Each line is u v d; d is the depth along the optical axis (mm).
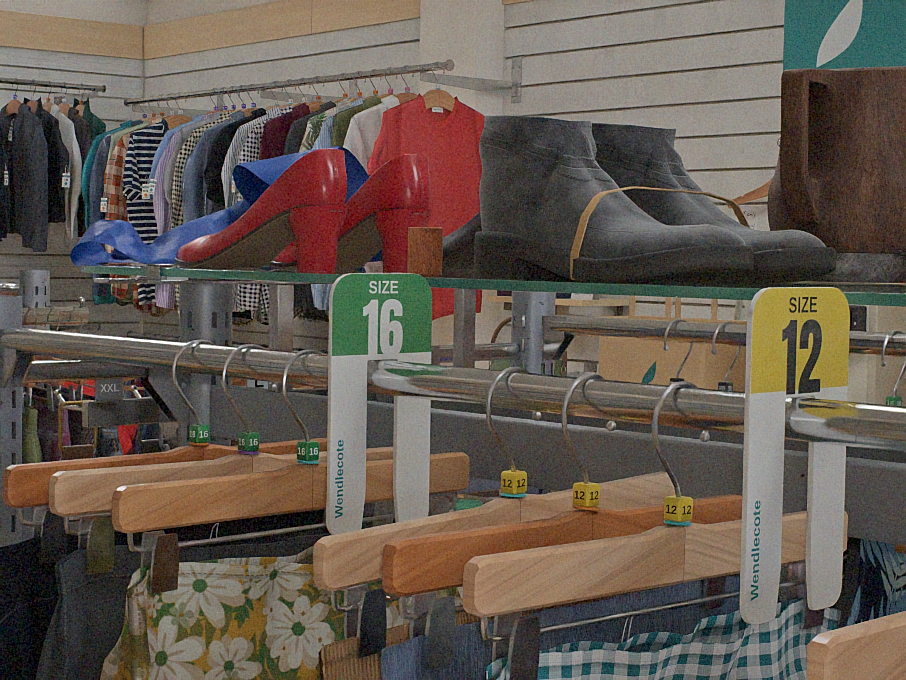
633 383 1025
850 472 1193
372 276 1185
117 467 1235
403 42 6052
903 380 2952
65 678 1183
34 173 6570
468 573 889
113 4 7375
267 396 1682
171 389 1739
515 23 5569
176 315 7301
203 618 1184
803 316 938
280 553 1322
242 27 6825
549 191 1264
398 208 1563
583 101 5329
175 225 5984
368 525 1396
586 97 5318
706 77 4930
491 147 1314
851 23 4522
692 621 1139
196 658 1172
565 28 5385
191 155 5907
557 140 1275
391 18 6065
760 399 913
